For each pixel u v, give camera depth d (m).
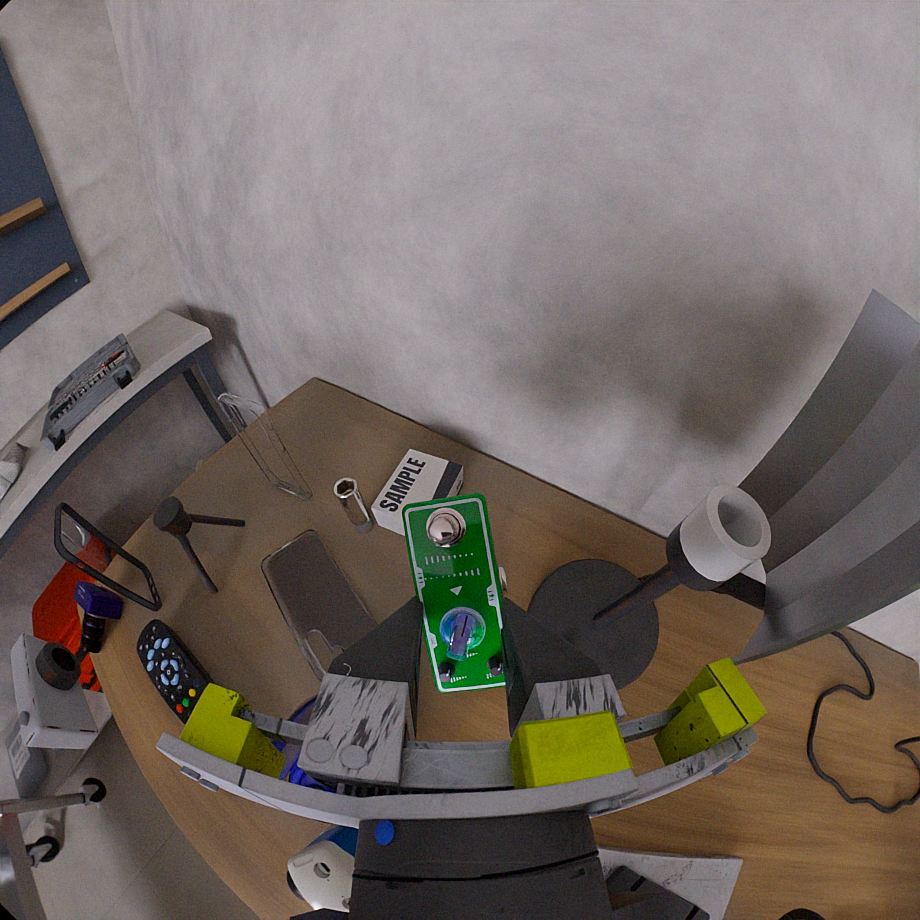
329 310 0.403
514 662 0.094
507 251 0.230
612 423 0.289
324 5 0.083
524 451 0.385
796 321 0.135
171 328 0.567
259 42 0.115
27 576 0.374
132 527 0.827
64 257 0.308
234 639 0.248
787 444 0.122
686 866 0.085
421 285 0.299
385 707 0.061
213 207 0.366
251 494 0.370
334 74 0.148
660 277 0.181
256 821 0.125
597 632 0.253
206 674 0.207
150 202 0.467
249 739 0.051
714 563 0.114
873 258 0.069
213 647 0.237
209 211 0.380
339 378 0.511
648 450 0.284
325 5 0.083
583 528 0.351
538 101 0.129
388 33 0.107
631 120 0.113
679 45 0.057
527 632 0.107
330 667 0.078
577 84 0.109
